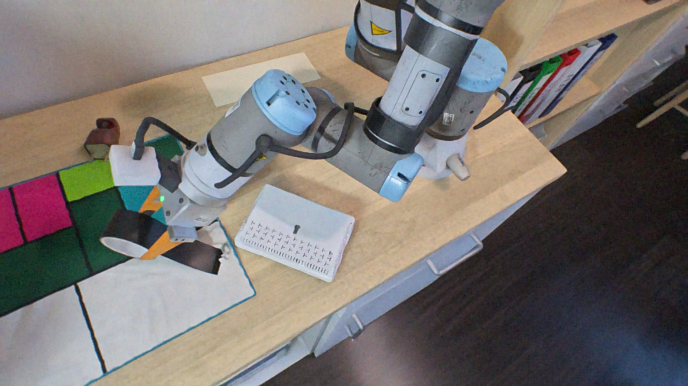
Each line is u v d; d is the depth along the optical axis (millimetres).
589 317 1377
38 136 573
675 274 1527
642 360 1329
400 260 566
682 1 1002
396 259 566
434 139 589
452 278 1368
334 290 529
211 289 503
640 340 1365
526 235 1507
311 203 553
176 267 510
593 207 1630
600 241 1548
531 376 1243
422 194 630
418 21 331
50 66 572
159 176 359
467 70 485
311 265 508
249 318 493
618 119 1935
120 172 338
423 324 1270
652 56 1326
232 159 368
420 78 353
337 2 771
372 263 557
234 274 517
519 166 694
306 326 500
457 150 611
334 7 777
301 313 507
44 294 469
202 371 456
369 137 398
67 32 548
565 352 1300
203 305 492
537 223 1544
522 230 1516
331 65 745
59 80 596
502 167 686
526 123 1176
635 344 1354
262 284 517
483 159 688
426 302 1309
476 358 1243
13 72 552
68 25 541
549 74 925
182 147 602
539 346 1296
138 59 638
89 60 596
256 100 340
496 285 1382
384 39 481
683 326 1419
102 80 634
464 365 1227
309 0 730
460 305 1323
